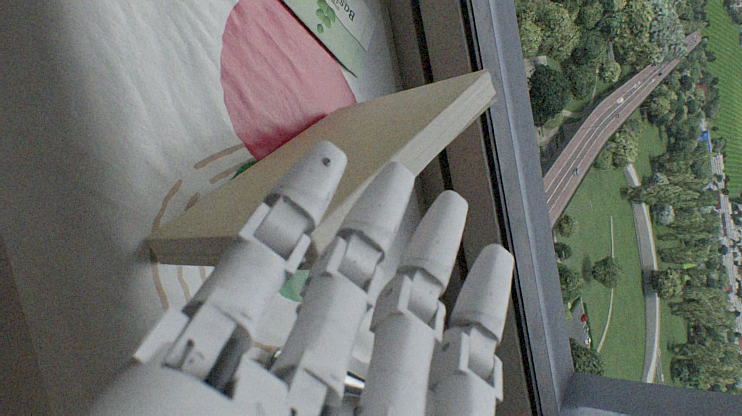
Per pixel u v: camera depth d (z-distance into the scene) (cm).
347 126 35.3
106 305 28.9
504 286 13.7
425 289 12.5
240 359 7.9
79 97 27.9
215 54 35.2
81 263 28.7
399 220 12.9
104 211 28.6
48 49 27.4
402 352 10.5
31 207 28.9
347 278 11.3
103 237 28.6
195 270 32.3
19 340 55.0
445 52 50.4
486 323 12.7
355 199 22.3
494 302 13.2
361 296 10.7
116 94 29.0
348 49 46.5
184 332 7.6
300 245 10.6
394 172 13.5
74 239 28.6
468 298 13.2
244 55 37.2
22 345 54.6
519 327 52.4
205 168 33.7
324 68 44.1
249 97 37.2
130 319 29.2
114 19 29.4
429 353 11.1
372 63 49.9
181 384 6.2
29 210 29.0
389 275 48.9
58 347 30.1
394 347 10.6
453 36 49.5
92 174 28.3
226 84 35.7
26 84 27.7
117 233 28.8
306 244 10.7
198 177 33.2
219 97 35.1
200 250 26.0
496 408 55.4
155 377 6.2
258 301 9.0
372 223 12.2
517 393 53.3
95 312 29.0
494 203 50.9
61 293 29.3
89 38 28.2
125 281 29.0
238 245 9.7
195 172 33.0
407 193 13.4
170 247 28.0
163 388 6.0
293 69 41.1
